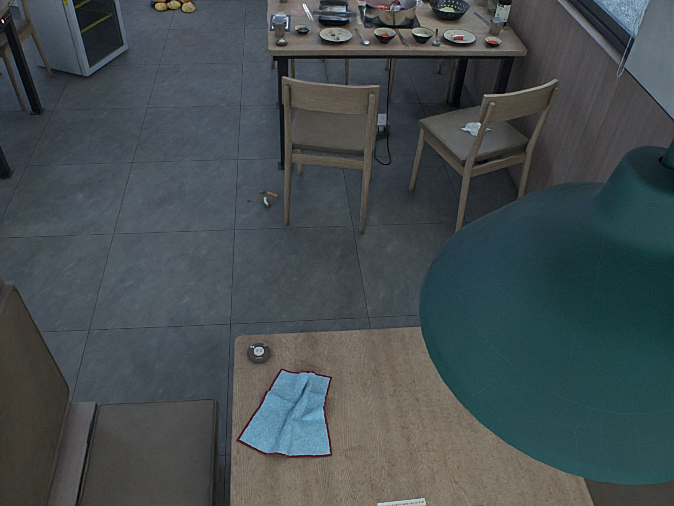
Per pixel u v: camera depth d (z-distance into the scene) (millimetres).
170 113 3632
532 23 2934
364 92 2378
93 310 2487
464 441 1340
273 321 2489
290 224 2935
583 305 399
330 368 1469
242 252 2778
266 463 1282
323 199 3087
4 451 1193
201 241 2820
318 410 1355
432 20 3052
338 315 2528
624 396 392
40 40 3832
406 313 2552
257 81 3964
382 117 3562
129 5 4832
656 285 392
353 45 2790
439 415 1386
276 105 3740
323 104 2426
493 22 2900
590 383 397
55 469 1540
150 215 2939
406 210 3052
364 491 1246
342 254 2797
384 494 1243
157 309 2507
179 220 2921
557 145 2736
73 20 3625
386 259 2786
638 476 403
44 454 1377
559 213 443
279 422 1352
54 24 3694
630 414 394
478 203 3120
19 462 1255
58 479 1520
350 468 1282
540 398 411
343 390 1425
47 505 1469
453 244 533
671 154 378
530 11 2949
